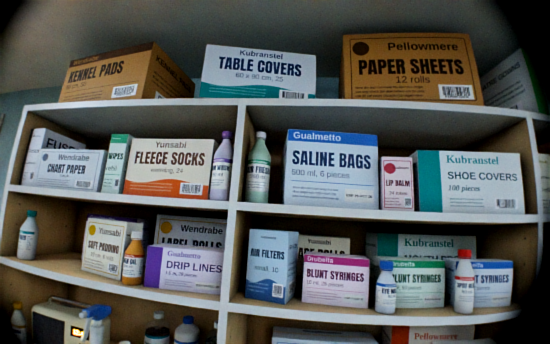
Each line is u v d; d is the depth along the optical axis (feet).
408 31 2.244
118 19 2.332
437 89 1.946
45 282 2.626
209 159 2.112
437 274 1.836
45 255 2.573
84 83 2.477
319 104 1.986
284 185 2.065
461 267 1.682
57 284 2.798
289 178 1.975
